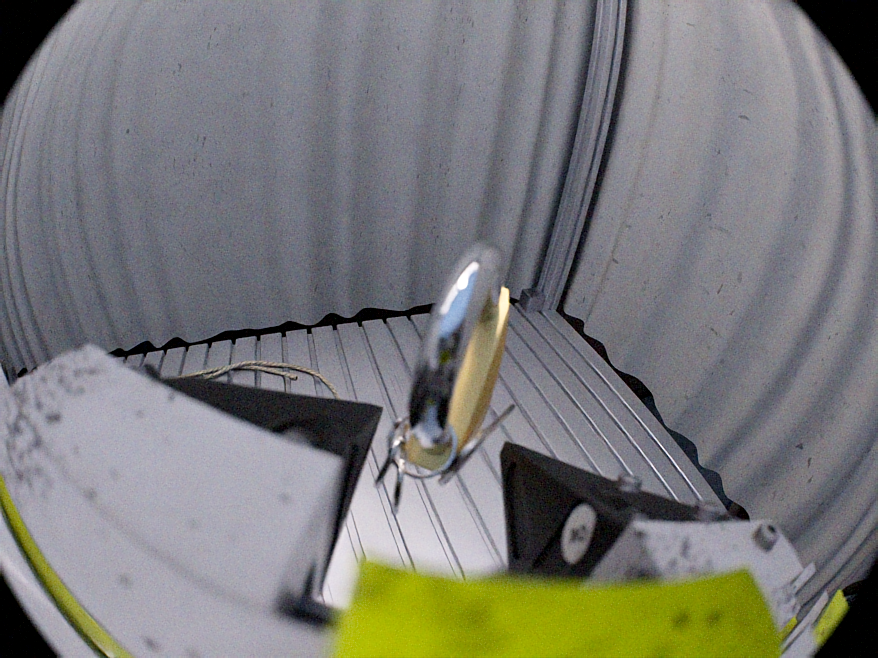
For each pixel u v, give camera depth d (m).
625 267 0.583
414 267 0.637
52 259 0.319
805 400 0.269
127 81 0.241
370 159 0.500
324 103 0.415
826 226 0.202
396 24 0.368
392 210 0.559
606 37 0.396
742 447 0.388
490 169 0.557
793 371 0.298
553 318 0.724
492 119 0.498
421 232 0.602
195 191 0.413
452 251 0.645
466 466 0.430
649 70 0.408
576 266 0.710
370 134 0.473
